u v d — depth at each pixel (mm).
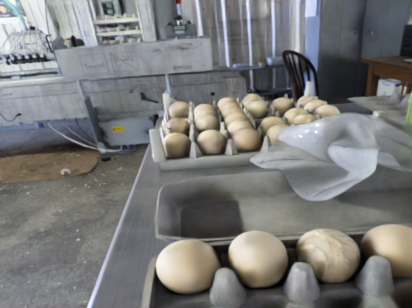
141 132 2051
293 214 337
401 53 2360
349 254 227
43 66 3471
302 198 358
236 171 477
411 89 2115
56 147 3063
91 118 1961
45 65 3477
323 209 340
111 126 2023
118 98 2053
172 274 226
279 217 334
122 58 1760
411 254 225
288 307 225
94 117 2017
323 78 3231
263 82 3660
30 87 1986
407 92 2124
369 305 221
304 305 217
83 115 2102
